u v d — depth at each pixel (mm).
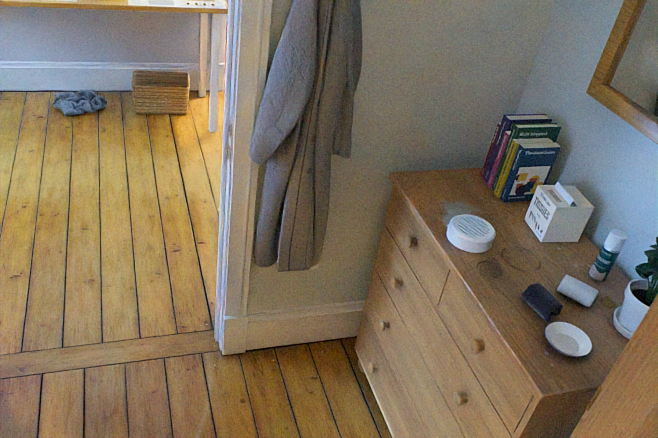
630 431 983
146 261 2857
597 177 1822
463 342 1648
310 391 2381
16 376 2263
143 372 2351
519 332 1466
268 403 2311
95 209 3121
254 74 1785
